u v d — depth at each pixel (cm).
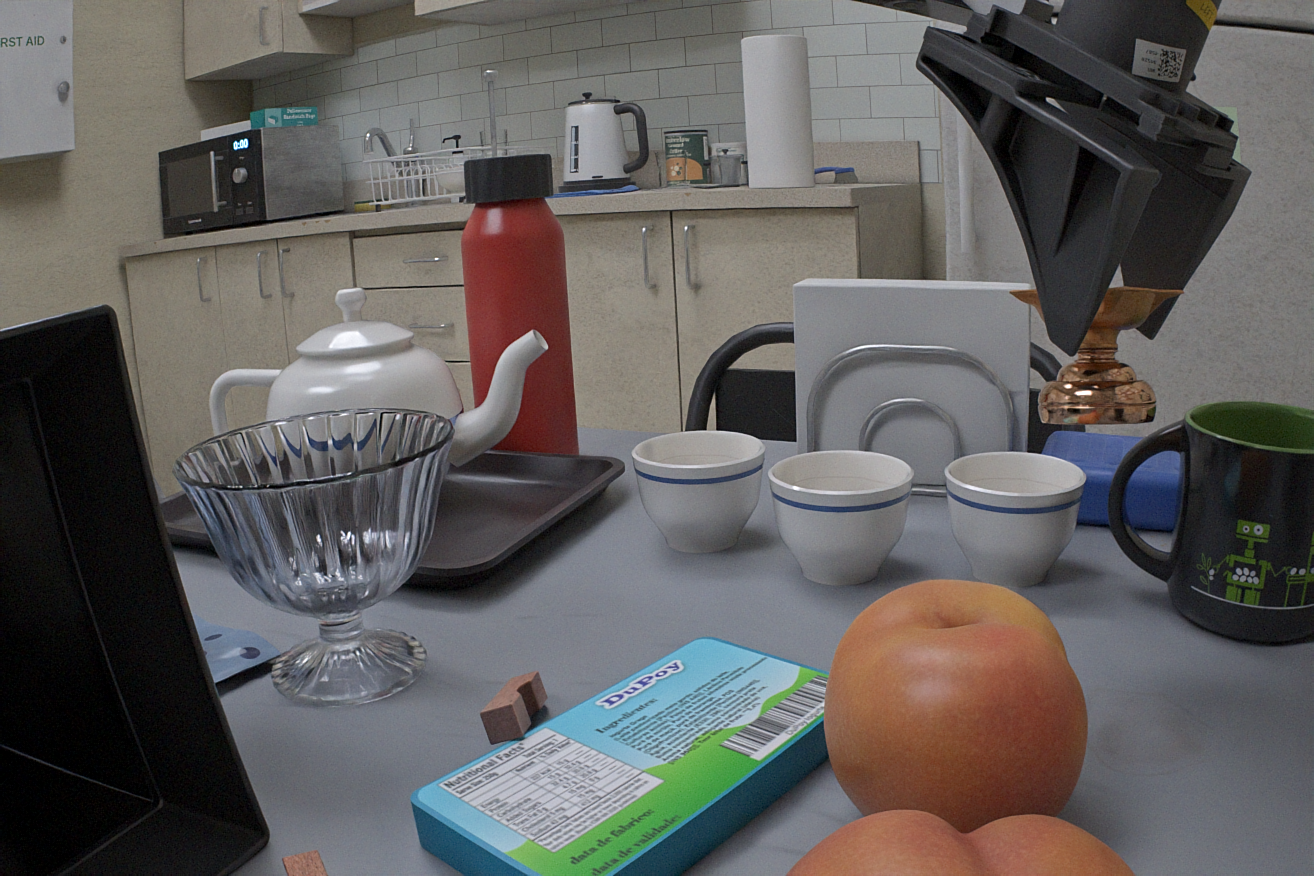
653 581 50.4
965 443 59.6
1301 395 128.9
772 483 48.3
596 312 194.3
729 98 230.9
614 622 45.9
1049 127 31.9
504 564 52.6
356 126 281.7
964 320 57.7
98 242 251.6
